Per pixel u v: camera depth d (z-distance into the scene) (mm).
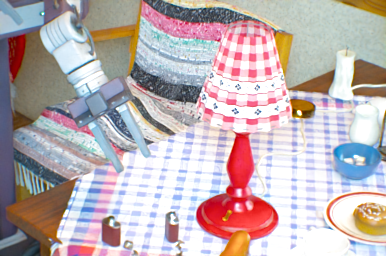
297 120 2377
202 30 2874
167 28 2971
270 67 1785
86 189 2061
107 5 3570
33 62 3917
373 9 3277
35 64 3909
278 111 1808
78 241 1885
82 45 1847
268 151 2234
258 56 1772
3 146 2633
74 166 2692
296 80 3021
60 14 1848
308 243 1832
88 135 2758
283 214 2000
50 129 2862
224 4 2840
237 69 1777
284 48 2704
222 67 1794
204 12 2858
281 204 2034
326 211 1983
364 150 2173
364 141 2242
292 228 1956
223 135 2296
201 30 2876
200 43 2882
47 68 3860
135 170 2138
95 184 2080
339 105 2459
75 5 1880
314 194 2074
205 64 2878
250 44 1766
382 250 1899
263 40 1772
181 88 2930
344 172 2109
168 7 2961
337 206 2006
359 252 1890
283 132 2319
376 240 1900
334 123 2370
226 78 1788
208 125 2328
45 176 2768
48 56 3846
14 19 1771
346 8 2861
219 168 2158
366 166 2087
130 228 1936
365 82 2588
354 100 2487
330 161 2203
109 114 2813
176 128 2882
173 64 2969
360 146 2174
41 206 1998
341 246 1828
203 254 1866
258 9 3088
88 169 2673
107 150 1858
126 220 1961
